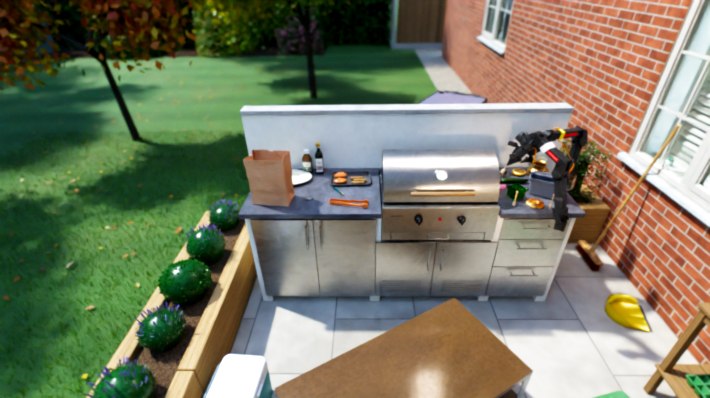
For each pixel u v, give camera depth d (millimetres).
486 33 6773
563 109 2700
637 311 2833
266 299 2966
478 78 7233
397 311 2869
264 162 2353
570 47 3987
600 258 3349
